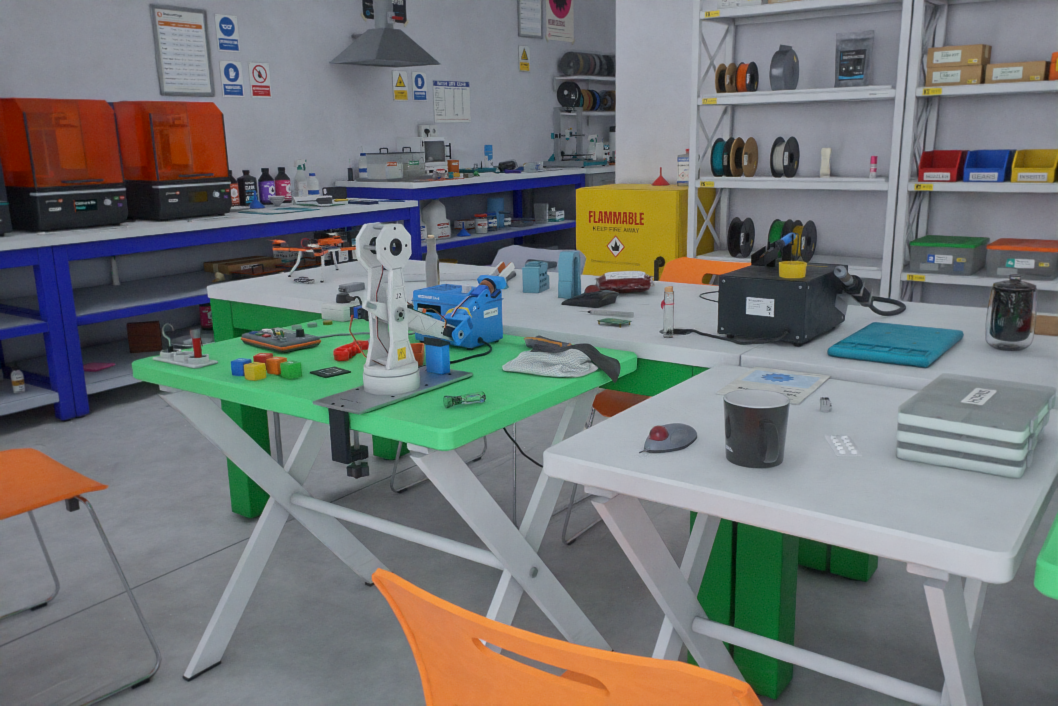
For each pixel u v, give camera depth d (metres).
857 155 4.559
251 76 5.582
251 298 2.767
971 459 1.326
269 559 2.745
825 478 1.275
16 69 4.524
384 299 1.723
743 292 1.971
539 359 1.869
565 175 7.150
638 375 2.043
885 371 1.738
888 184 4.096
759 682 2.022
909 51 3.964
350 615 2.417
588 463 1.354
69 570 2.710
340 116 6.180
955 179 3.984
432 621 0.890
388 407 1.643
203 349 2.118
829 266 2.081
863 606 2.415
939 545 1.081
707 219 4.839
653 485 1.293
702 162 5.032
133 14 4.957
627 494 1.325
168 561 2.749
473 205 7.344
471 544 2.813
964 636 1.255
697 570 1.723
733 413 1.311
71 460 3.627
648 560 1.500
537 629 2.329
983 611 2.385
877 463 1.328
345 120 6.219
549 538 2.843
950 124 4.296
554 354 1.893
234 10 5.442
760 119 4.800
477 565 2.676
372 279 1.691
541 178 6.900
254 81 5.603
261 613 2.438
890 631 2.296
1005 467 1.265
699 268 2.888
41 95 4.630
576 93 7.591
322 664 2.199
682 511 3.023
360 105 6.310
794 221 4.483
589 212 4.965
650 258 4.808
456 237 6.417
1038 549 2.722
